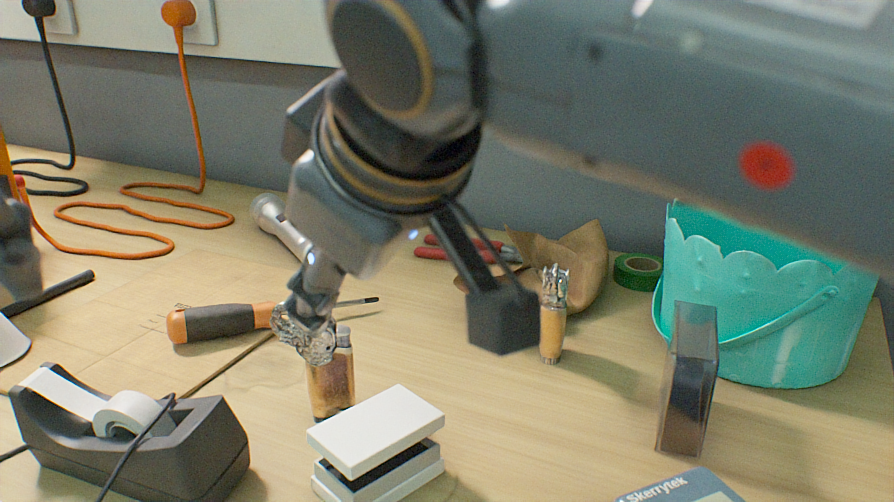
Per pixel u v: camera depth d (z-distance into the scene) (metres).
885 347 0.665
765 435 0.545
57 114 1.234
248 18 0.938
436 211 0.288
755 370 0.597
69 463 0.486
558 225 0.894
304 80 0.982
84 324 0.688
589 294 0.714
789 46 0.146
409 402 0.497
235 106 1.053
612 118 0.176
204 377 0.605
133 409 0.468
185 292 0.752
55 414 0.495
